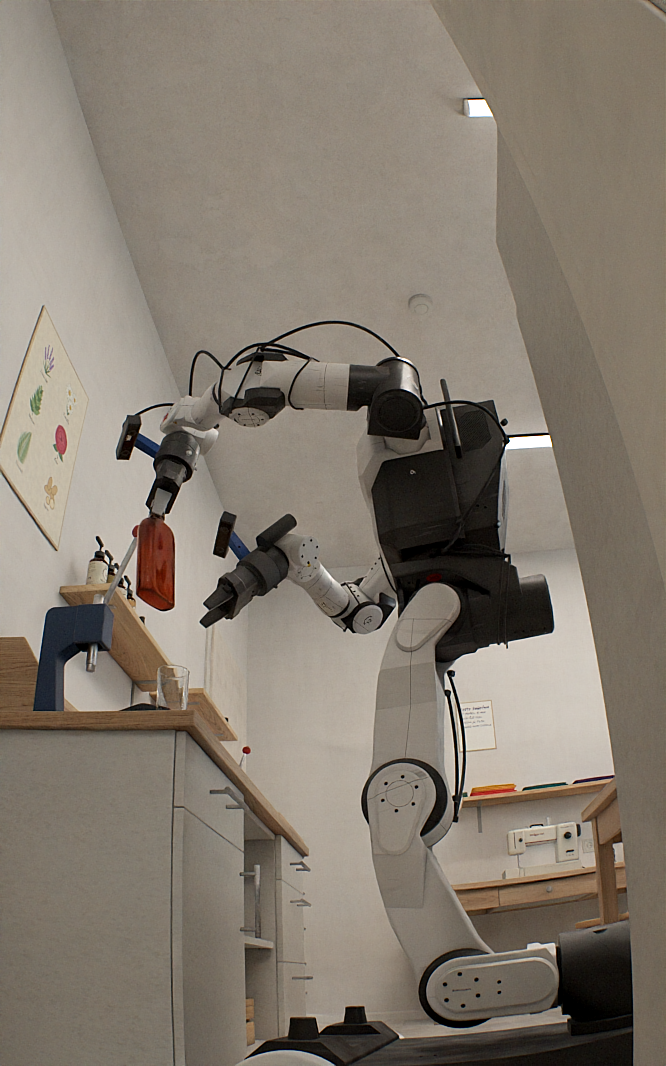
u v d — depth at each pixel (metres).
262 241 2.978
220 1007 1.220
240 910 1.498
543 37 0.200
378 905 3.973
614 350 0.202
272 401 1.433
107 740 1.287
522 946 3.729
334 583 1.768
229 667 4.223
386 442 1.522
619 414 0.206
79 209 2.406
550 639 4.726
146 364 3.195
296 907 2.215
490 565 1.404
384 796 1.194
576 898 3.656
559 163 0.222
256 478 4.337
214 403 1.510
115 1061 0.966
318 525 4.751
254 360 1.479
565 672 4.595
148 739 1.282
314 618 4.998
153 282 3.129
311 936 3.910
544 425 3.993
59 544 2.200
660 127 0.134
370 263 3.093
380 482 1.508
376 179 2.729
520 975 0.981
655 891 0.475
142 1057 0.970
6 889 1.145
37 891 1.142
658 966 0.445
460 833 4.149
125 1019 1.010
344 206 2.840
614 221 0.181
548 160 0.235
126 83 2.289
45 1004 1.025
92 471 2.513
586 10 0.153
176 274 3.101
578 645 4.679
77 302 2.411
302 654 4.872
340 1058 0.870
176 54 2.207
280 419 3.925
